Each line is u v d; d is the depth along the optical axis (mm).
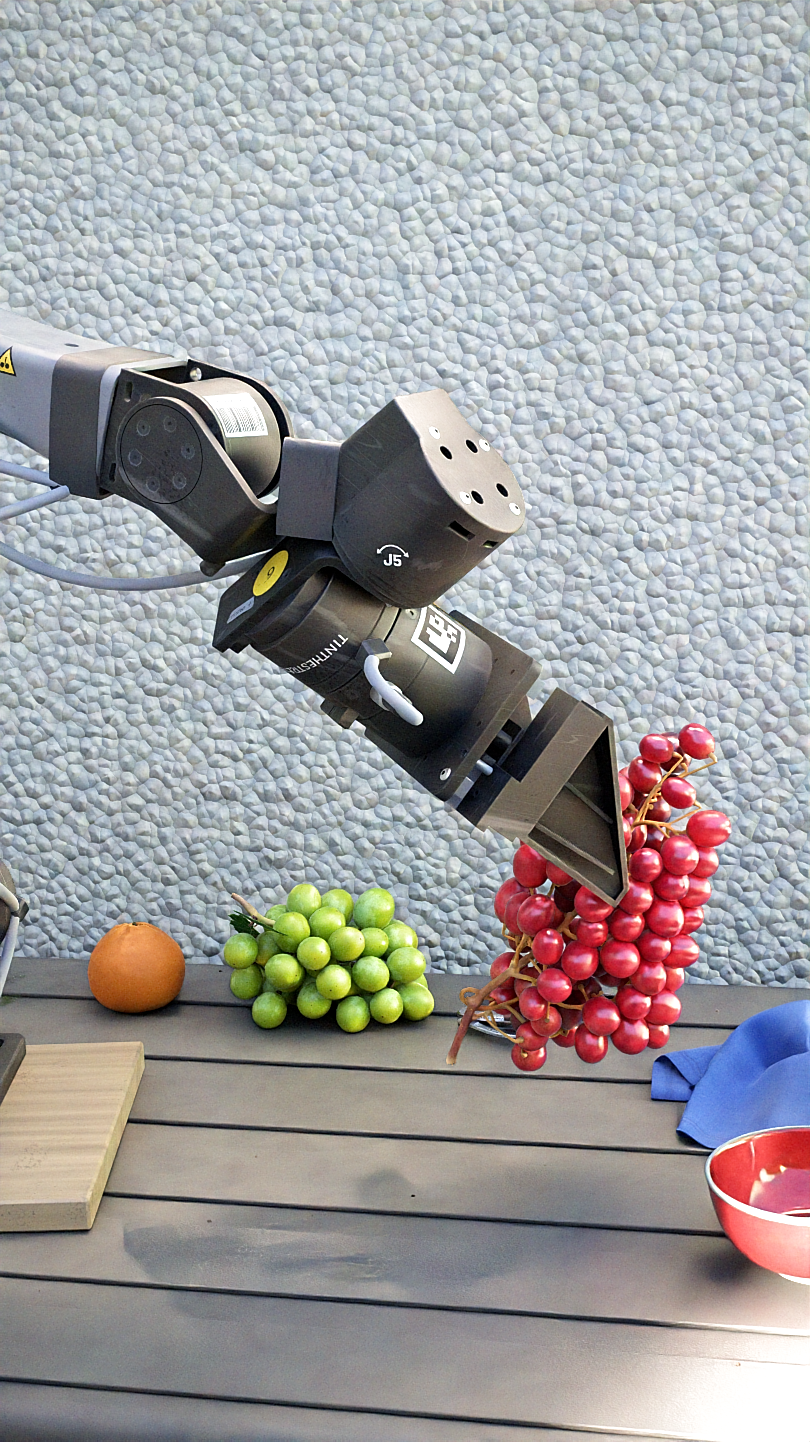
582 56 1290
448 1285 996
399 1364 931
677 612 1354
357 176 1335
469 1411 893
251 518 939
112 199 1372
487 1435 880
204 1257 1032
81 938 1495
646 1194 1078
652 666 1365
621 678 1371
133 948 1334
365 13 1312
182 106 1349
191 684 1435
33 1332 969
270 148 1343
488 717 960
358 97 1324
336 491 926
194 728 1442
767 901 1384
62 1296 1007
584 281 1320
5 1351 954
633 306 1317
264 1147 1156
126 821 1468
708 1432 871
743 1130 1133
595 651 1371
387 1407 898
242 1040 1297
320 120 1332
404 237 1338
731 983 1401
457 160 1320
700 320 1310
